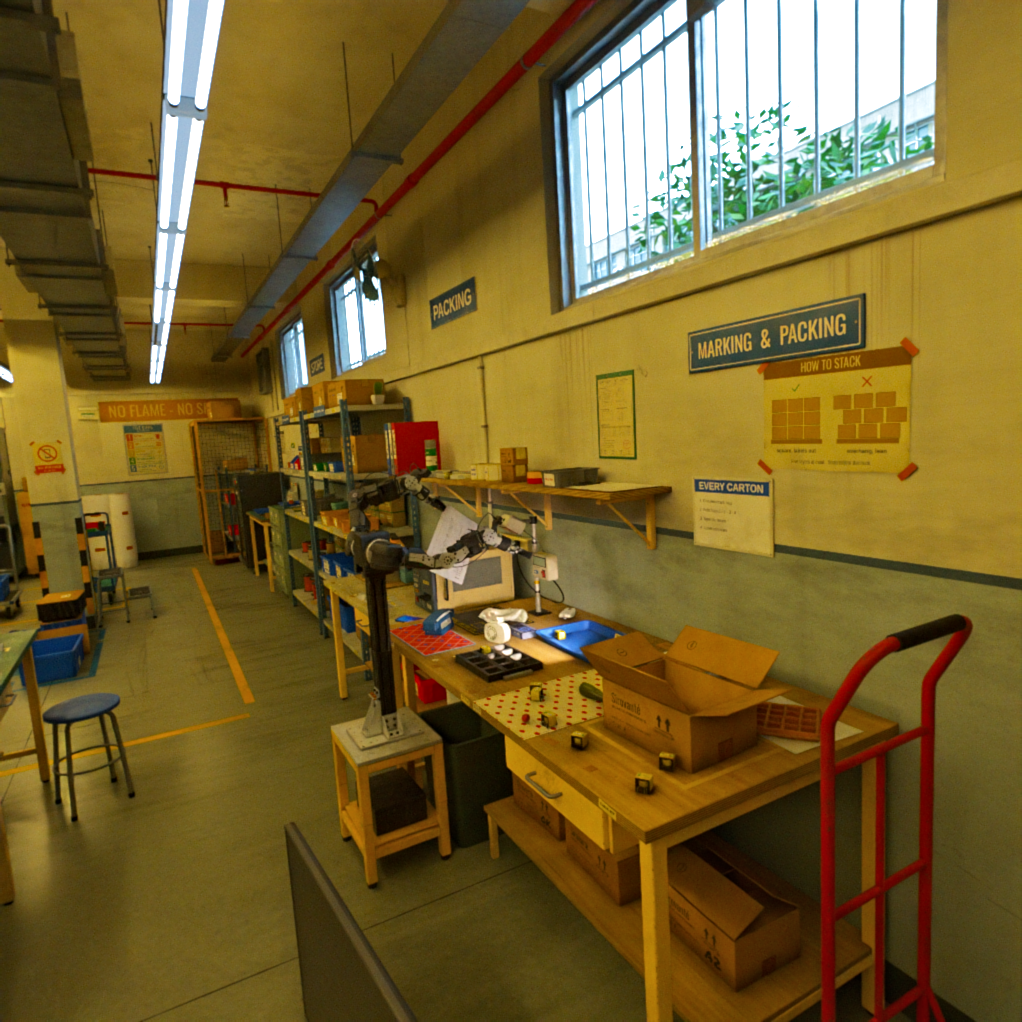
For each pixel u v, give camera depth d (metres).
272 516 6.935
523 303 3.023
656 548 2.402
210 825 2.820
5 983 2.033
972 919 1.559
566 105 2.732
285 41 3.046
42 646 5.159
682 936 1.768
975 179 1.351
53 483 5.975
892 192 1.585
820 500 1.791
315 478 7.218
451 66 2.462
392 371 4.552
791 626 1.920
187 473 10.253
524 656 2.245
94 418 9.576
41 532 5.960
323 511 5.315
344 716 3.854
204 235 5.714
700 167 2.119
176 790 3.130
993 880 1.508
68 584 6.086
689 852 1.848
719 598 2.157
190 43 1.773
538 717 1.800
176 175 2.611
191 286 6.538
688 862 1.822
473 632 2.606
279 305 7.071
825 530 1.788
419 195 3.919
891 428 1.597
